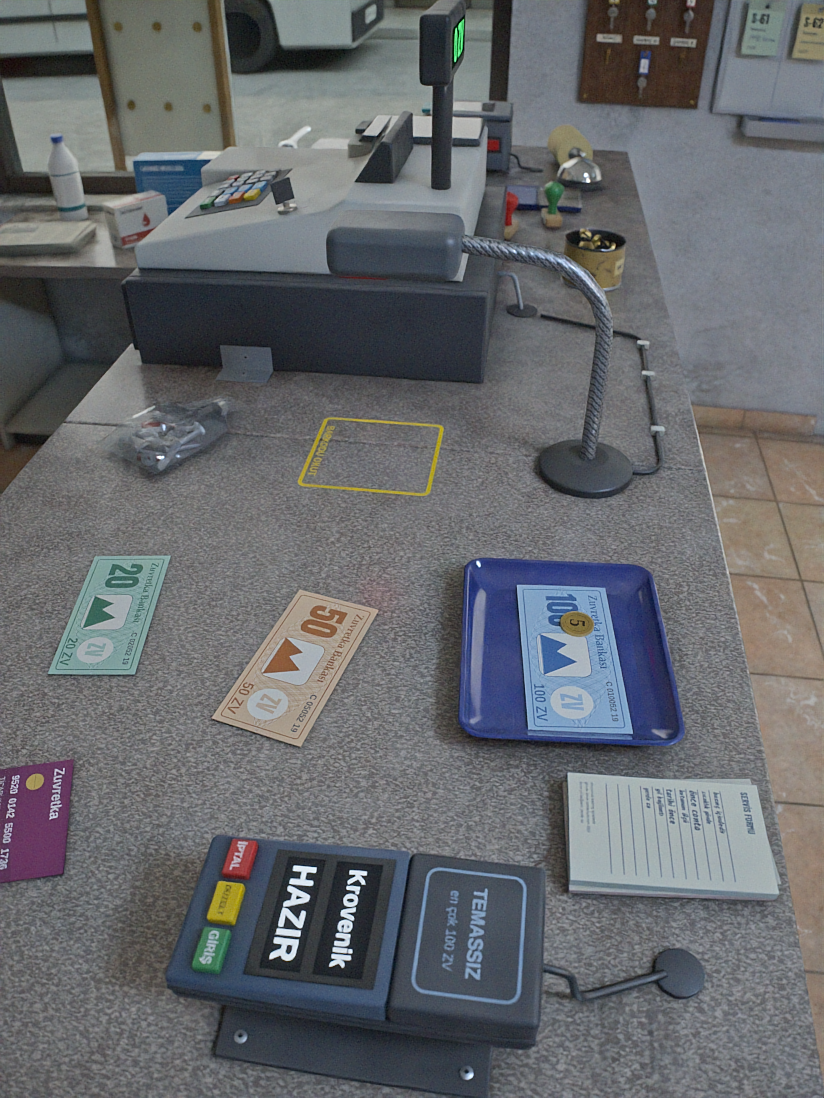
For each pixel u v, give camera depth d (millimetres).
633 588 665
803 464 2458
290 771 547
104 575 692
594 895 478
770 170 2116
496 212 1080
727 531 2213
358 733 571
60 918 466
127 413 896
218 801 529
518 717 573
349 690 600
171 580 690
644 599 653
